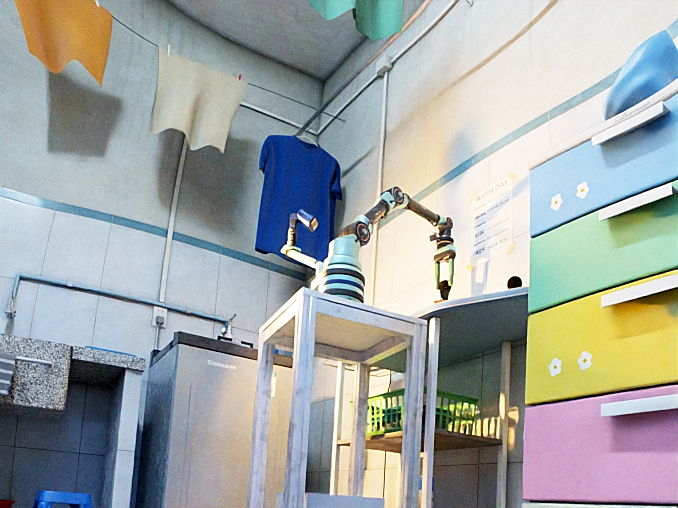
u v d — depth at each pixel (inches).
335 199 111.39
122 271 103.50
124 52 103.77
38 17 85.09
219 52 116.37
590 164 41.50
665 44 37.96
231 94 102.80
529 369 45.16
